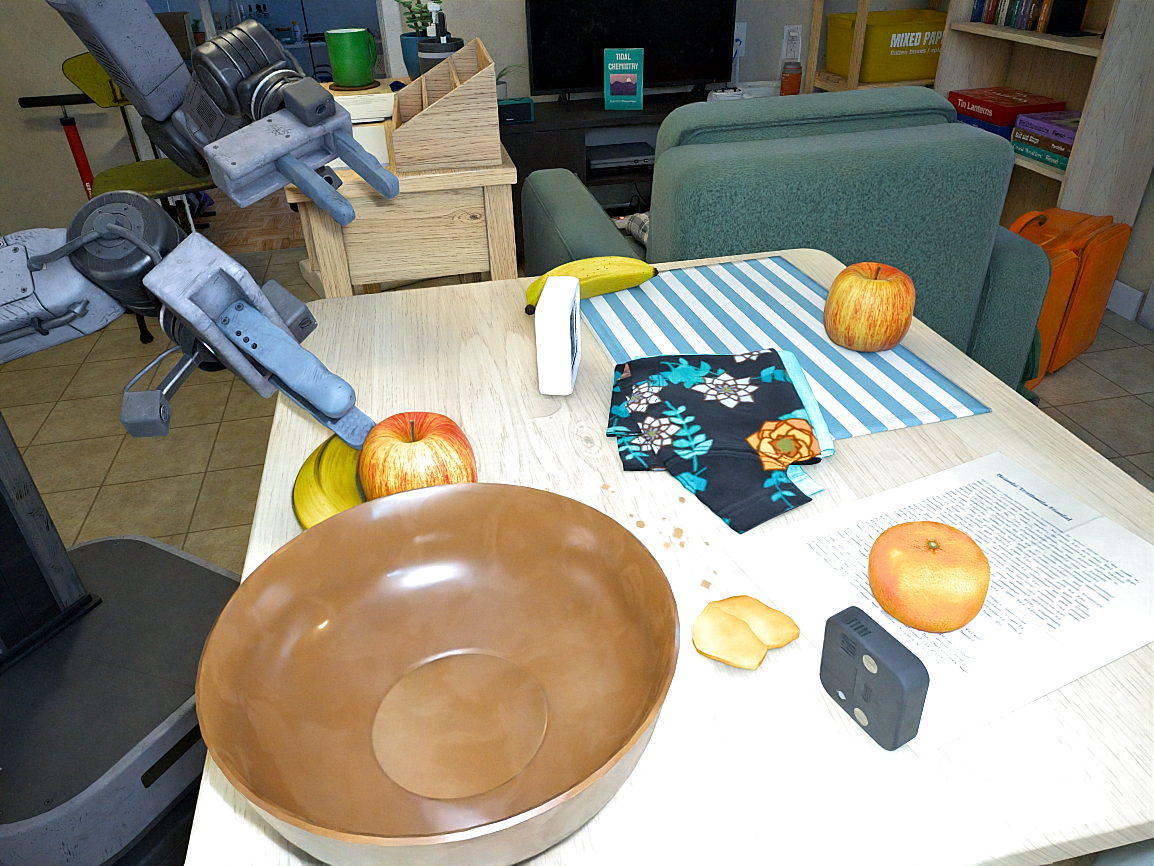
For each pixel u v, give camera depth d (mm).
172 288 467
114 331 2594
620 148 2973
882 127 1273
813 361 718
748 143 1225
